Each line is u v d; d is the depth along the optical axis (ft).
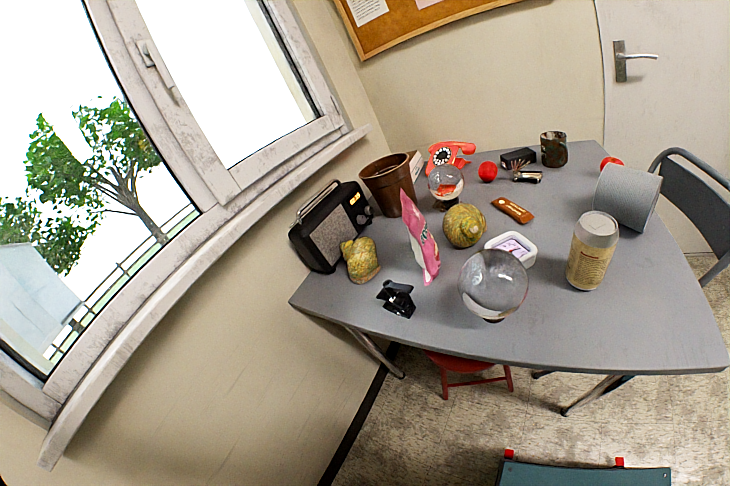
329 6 2.173
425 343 1.088
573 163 1.699
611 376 0.921
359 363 2.684
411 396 2.781
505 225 1.512
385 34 2.204
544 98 1.957
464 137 2.774
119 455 0.526
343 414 2.361
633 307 0.661
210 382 1.214
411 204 1.380
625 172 0.861
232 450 1.195
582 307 0.822
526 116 2.202
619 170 0.896
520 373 2.386
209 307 1.308
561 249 1.130
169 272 1.154
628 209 0.847
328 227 1.796
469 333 1.027
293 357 1.874
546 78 1.803
